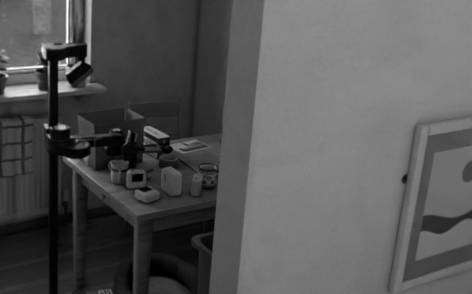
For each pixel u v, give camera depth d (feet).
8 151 14.246
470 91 7.150
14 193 14.622
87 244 14.980
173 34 15.876
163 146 11.829
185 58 16.239
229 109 5.973
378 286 7.313
